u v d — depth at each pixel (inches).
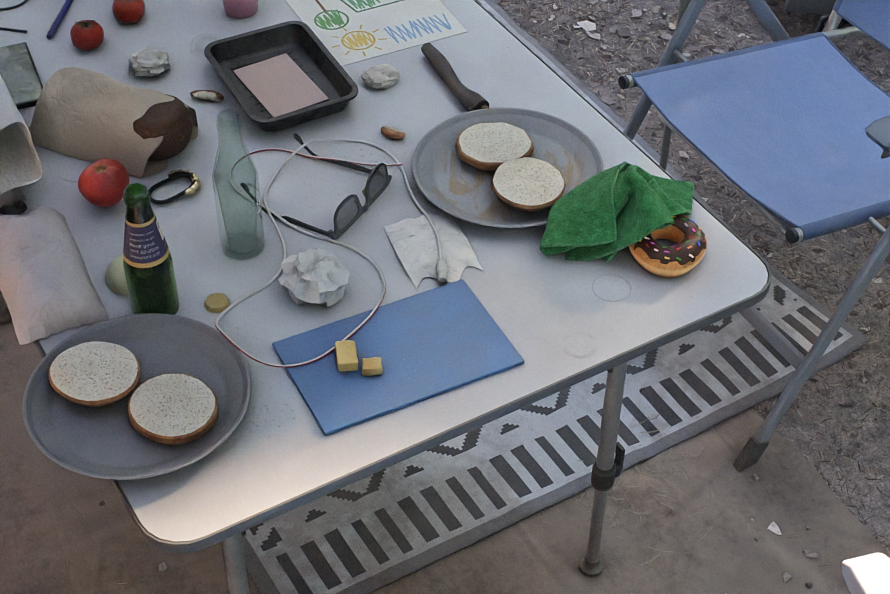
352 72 84.86
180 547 61.01
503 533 94.96
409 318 70.23
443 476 98.05
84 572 92.28
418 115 82.01
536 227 75.40
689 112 98.77
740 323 107.73
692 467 98.98
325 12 89.18
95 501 96.25
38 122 78.87
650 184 74.53
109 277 71.48
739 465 98.67
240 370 67.10
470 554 93.75
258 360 67.59
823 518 96.13
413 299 71.16
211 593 91.37
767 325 97.41
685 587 92.14
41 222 72.54
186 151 79.47
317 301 70.14
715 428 101.57
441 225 75.10
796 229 89.06
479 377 67.60
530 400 67.31
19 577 91.95
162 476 63.46
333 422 65.49
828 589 92.01
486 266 73.25
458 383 67.27
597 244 72.86
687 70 101.81
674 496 97.27
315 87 83.43
